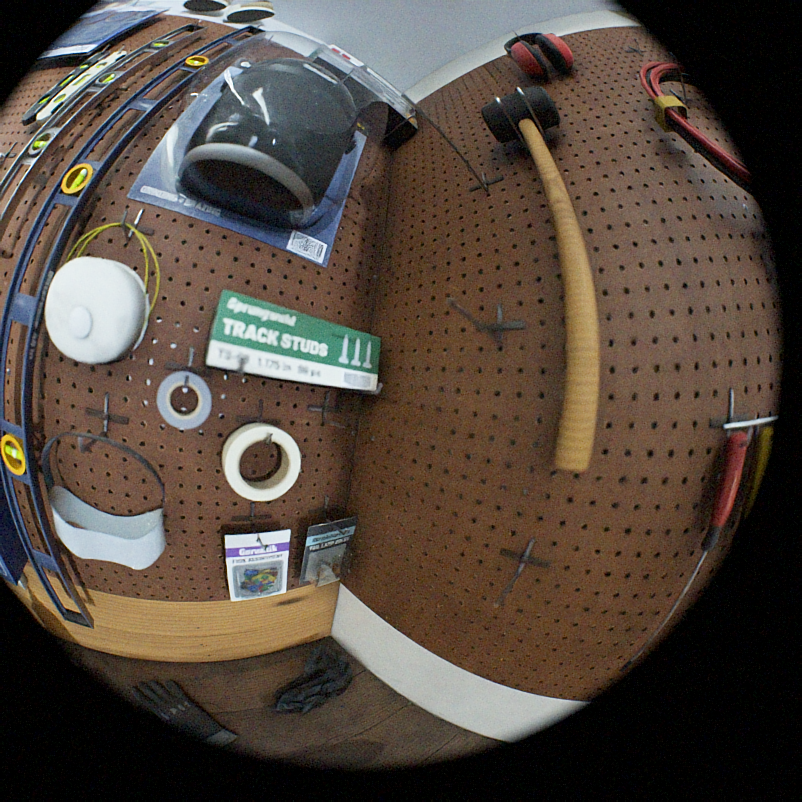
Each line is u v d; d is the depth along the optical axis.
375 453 0.359
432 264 0.351
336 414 0.378
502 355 0.243
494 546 0.181
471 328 0.281
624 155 0.111
